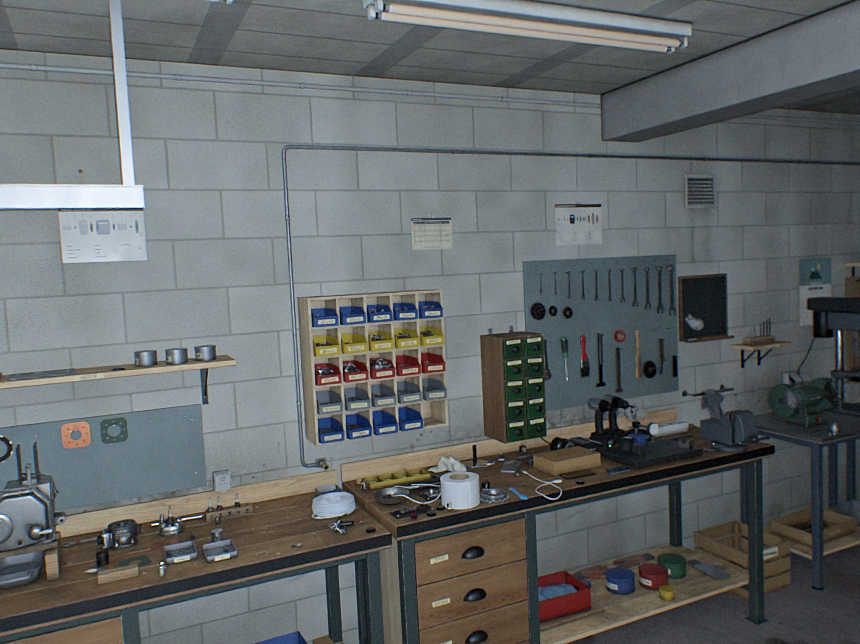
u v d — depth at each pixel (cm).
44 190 188.7
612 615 324.6
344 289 313.5
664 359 388.5
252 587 302.2
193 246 285.3
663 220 390.8
